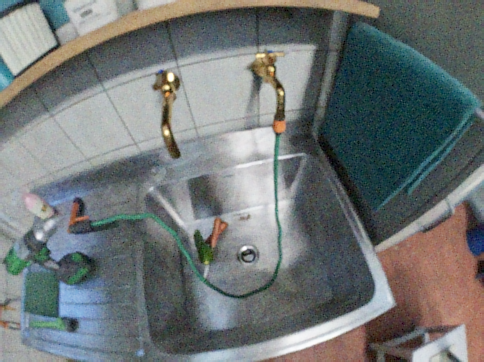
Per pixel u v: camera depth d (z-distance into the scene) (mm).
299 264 696
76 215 538
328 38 399
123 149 563
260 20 348
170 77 410
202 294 657
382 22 261
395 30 242
